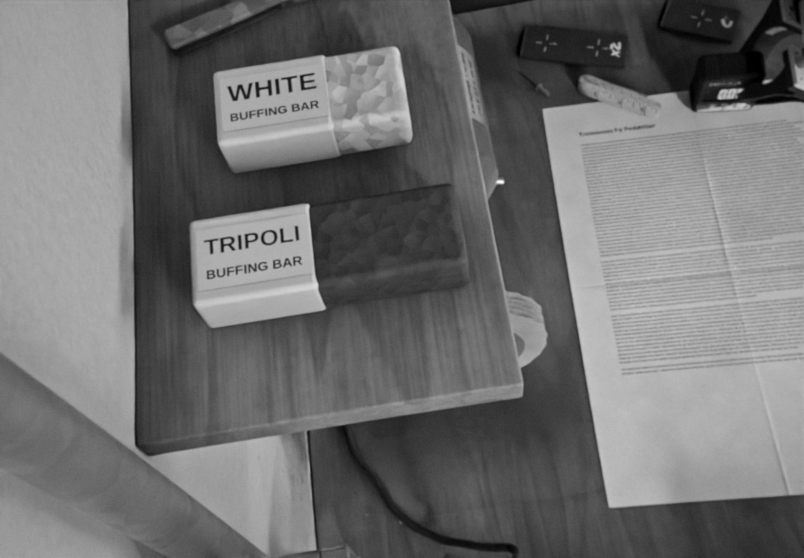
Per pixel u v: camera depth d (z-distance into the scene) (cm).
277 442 75.3
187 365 43.5
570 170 99.7
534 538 84.6
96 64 45.7
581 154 100.4
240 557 43.8
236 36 51.2
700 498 84.6
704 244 94.7
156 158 48.4
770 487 84.5
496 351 42.4
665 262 94.3
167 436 42.2
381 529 86.1
